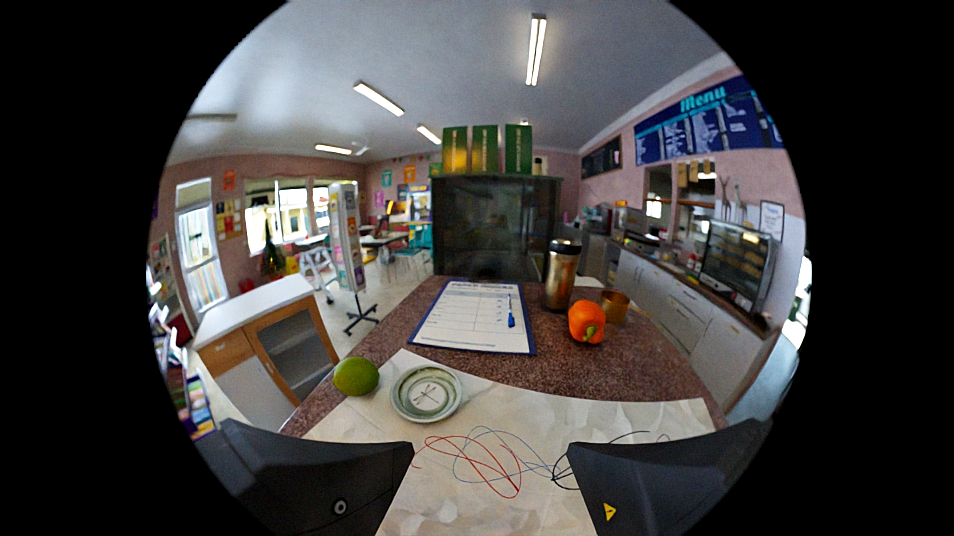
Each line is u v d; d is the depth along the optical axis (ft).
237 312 1.260
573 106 6.848
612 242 7.016
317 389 0.622
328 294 7.148
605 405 0.616
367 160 17.176
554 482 0.347
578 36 2.087
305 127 6.111
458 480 0.382
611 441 0.440
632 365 0.808
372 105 6.631
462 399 0.729
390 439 0.501
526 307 1.521
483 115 9.481
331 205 4.415
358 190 17.622
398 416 0.609
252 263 6.937
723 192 1.566
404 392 0.702
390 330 1.179
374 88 5.135
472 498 0.318
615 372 0.792
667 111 3.089
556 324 1.281
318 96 4.054
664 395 0.543
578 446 0.196
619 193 8.679
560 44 2.724
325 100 4.608
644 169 5.998
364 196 18.825
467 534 0.187
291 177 8.974
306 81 2.697
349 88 4.502
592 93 5.152
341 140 10.037
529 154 1.853
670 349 0.834
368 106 6.614
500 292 1.746
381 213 19.458
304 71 2.111
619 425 0.497
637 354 0.881
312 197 11.792
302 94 3.311
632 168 6.931
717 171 1.957
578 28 1.735
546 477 0.372
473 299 1.611
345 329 5.279
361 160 16.591
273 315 1.661
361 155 15.000
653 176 12.959
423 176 17.404
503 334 1.166
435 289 1.822
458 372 0.883
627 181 7.645
